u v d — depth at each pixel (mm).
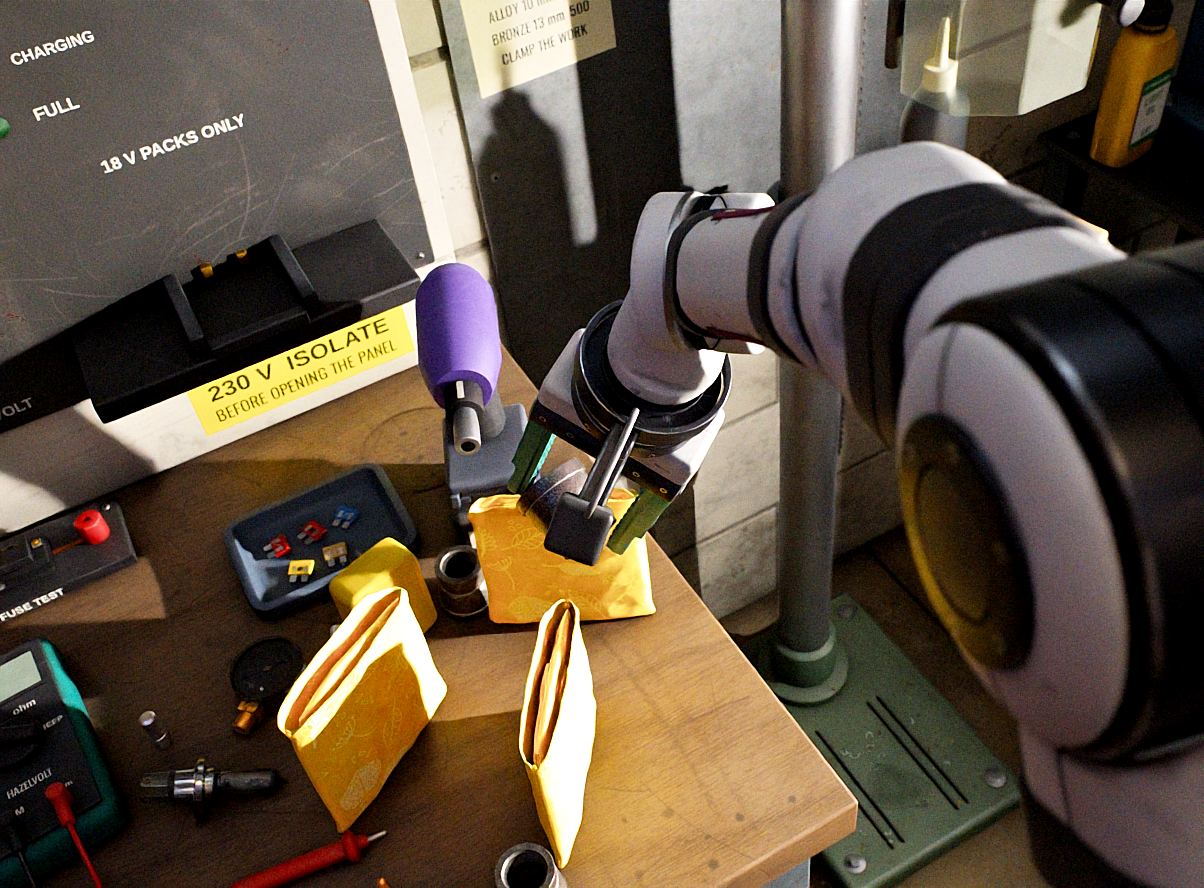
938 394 174
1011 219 211
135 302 926
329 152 928
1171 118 1382
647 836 748
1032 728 178
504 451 908
